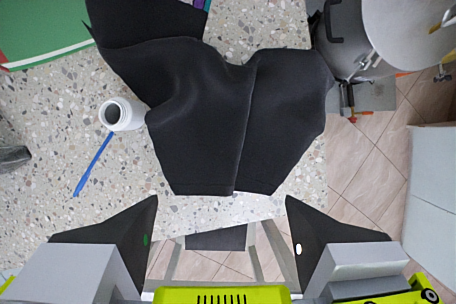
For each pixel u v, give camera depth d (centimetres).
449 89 110.0
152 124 31.5
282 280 162.2
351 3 42.8
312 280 9.7
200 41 25.9
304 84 31.0
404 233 149.6
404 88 109.0
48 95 29.6
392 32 40.4
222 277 157.2
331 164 128.6
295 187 39.9
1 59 25.6
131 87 30.5
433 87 109.0
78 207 38.4
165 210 40.1
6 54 25.4
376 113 115.8
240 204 40.6
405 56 43.0
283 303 5.2
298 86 31.1
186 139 34.8
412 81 107.3
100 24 24.0
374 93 79.5
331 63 63.6
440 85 108.7
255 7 26.8
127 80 30.0
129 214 10.7
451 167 92.3
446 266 105.4
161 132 33.9
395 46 41.8
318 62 29.6
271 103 32.8
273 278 160.7
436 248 112.1
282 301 5.2
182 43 25.8
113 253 7.8
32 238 40.3
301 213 11.3
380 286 8.0
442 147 94.9
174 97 29.8
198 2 25.8
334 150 125.0
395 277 8.4
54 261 7.1
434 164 102.8
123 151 35.1
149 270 151.2
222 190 37.6
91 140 33.7
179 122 33.6
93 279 6.7
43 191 36.4
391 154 127.1
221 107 32.1
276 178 38.4
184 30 27.5
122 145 34.7
